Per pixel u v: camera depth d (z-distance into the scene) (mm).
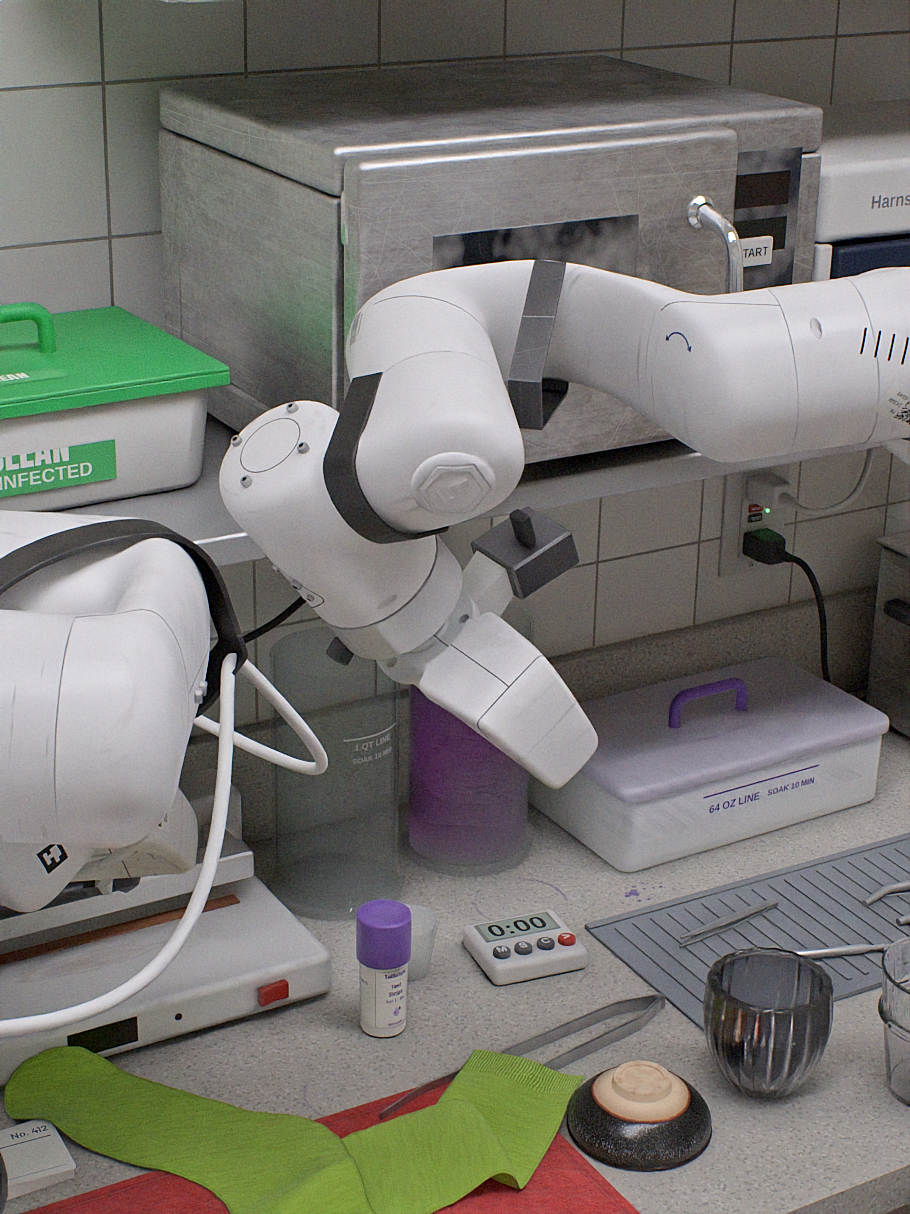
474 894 1661
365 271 1216
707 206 1311
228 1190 1309
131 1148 1351
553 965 1548
